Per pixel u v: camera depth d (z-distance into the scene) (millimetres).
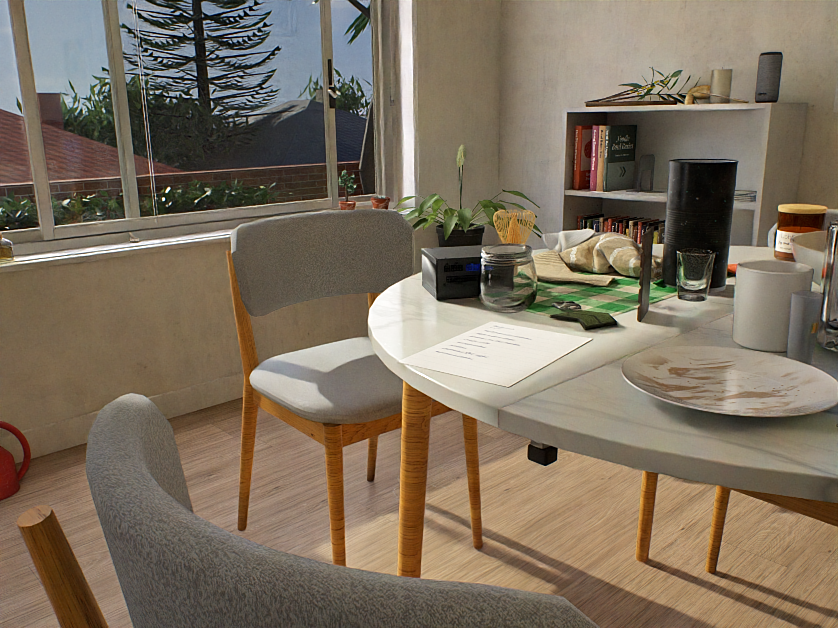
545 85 3343
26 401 2318
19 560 1803
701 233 1142
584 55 3171
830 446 628
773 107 2375
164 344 2599
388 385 1582
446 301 1138
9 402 2284
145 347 2553
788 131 2488
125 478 482
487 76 3462
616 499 2048
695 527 1904
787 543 1827
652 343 915
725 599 1621
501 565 1755
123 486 473
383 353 919
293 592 373
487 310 1082
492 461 2283
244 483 1860
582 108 2862
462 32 3304
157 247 2490
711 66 2790
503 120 3553
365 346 1841
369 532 1903
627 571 1725
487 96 3486
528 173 3503
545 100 3358
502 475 2194
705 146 2826
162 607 441
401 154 3293
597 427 672
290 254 1768
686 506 2006
